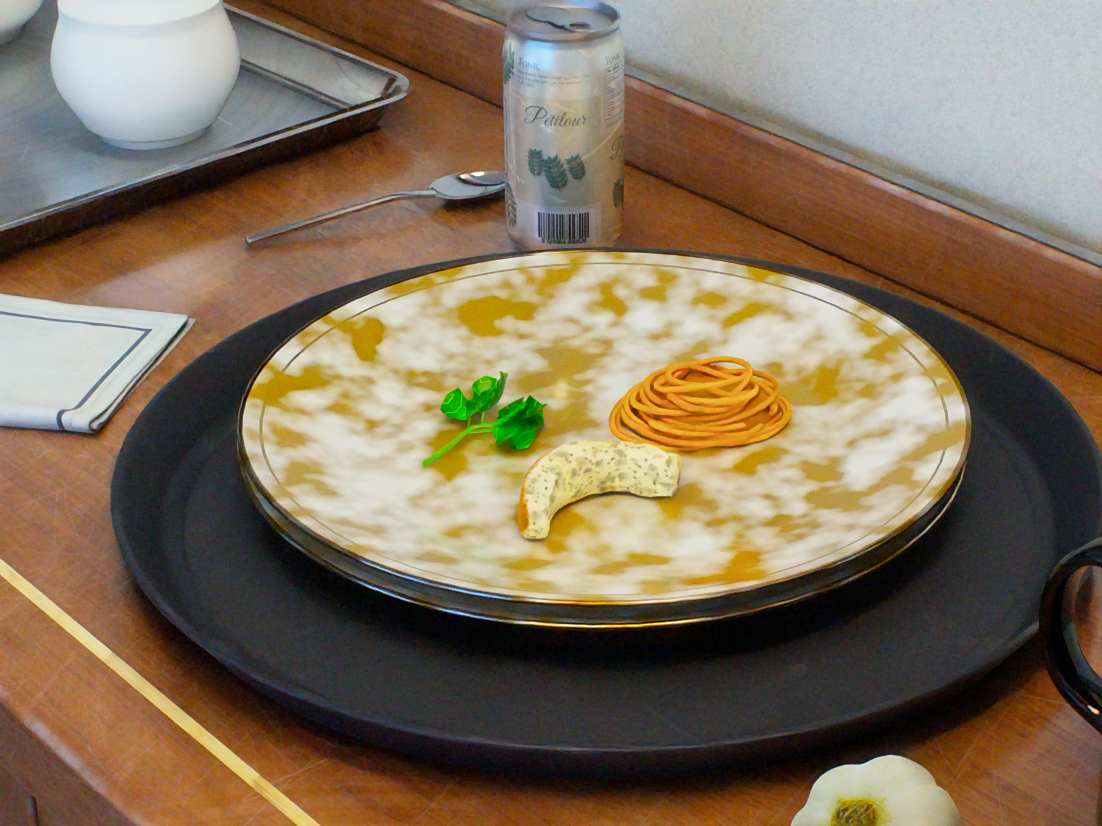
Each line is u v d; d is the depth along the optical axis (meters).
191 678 0.793
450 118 1.229
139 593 0.839
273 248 1.091
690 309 0.974
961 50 1.008
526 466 0.873
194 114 1.169
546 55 1.017
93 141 1.193
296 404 0.898
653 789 0.739
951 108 1.023
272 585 0.834
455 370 0.940
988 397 0.942
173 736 0.765
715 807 0.731
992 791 0.737
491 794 0.737
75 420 0.935
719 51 1.127
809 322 0.956
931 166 1.043
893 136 1.055
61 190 1.140
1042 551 0.851
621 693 0.776
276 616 0.817
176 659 0.803
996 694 0.781
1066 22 0.960
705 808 0.730
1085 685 0.728
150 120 1.160
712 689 0.777
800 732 0.725
